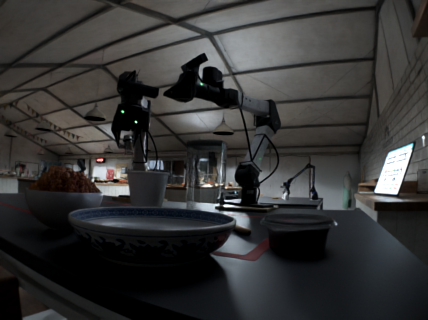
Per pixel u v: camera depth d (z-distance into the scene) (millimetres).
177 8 3225
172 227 436
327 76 5116
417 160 1920
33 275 283
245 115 7150
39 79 6035
